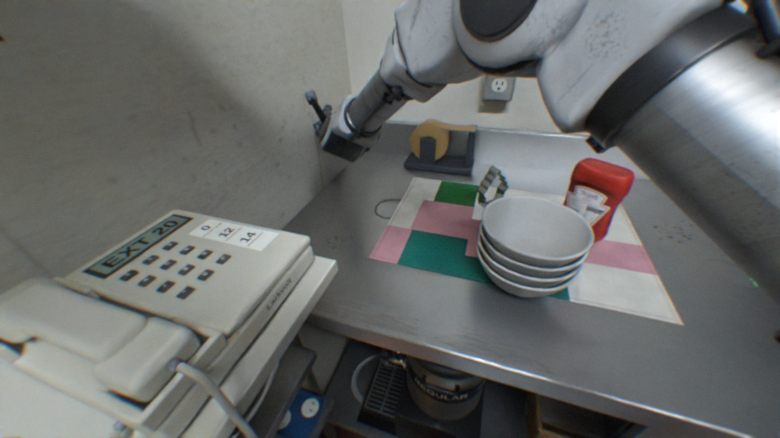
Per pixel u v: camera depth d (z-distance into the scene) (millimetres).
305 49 647
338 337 1080
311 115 707
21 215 285
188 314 243
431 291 481
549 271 376
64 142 305
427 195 719
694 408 334
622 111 150
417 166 824
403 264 531
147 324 211
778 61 126
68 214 317
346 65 827
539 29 167
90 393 191
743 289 465
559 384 361
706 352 386
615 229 592
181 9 393
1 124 264
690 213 150
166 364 194
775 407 333
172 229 337
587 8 150
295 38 612
